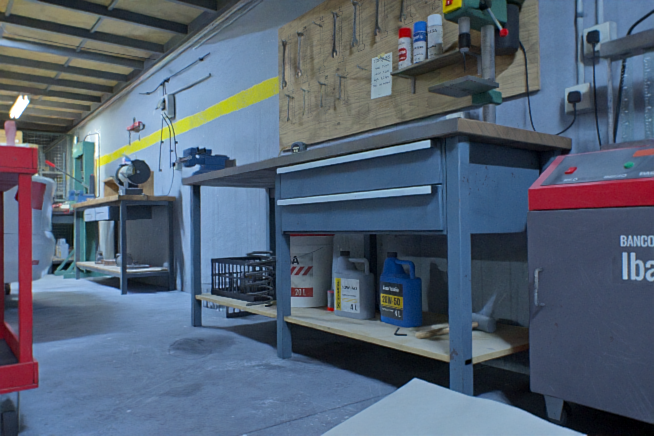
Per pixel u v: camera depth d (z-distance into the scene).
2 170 1.333
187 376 2.060
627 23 1.730
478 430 0.726
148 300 4.303
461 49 1.852
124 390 1.890
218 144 4.241
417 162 1.651
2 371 1.324
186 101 4.784
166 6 4.245
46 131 9.379
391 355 2.354
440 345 1.713
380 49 2.661
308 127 3.176
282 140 3.415
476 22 1.896
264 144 3.646
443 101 2.330
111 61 5.401
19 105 6.793
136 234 5.984
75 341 2.741
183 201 4.844
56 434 1.489
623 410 1.290
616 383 1.304
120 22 4.559
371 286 2.244
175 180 5.006
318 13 3.092
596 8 1.811
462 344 1.526
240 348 2.531
